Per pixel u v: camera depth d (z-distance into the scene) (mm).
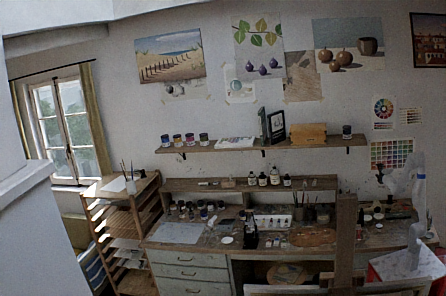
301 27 2582
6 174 562
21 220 558
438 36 2276
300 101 2779
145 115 3154
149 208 3118
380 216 2602
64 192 3682
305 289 1066
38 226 601
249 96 2867
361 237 2402
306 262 3209
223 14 2691
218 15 2703
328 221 2674
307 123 2792
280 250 2439
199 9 2721
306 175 2939
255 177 2943
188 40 2809
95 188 3058
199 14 2735
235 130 2995
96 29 2776
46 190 636
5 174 560
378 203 2653
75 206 3772
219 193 3234
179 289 2811
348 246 945
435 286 2581
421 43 2339
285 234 2625
